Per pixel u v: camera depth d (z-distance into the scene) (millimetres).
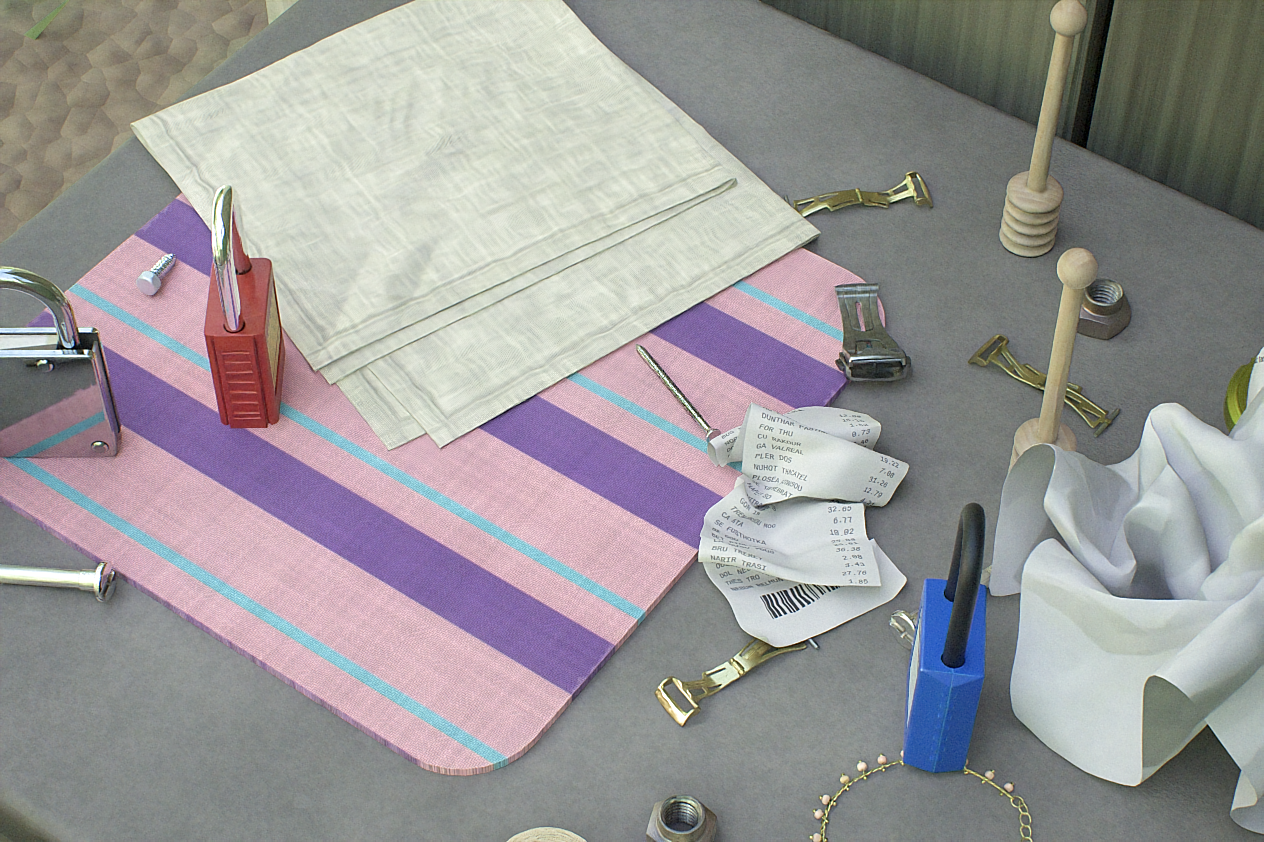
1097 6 936
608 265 883
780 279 882
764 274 884
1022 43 965
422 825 740
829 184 919
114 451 825
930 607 736
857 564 792
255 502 816
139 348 860
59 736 760
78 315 871
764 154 929
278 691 771
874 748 758
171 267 882
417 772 752
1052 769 753
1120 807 744
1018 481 769
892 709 767
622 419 839
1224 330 871
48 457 828
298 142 922
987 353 864
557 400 845
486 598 790
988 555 806
